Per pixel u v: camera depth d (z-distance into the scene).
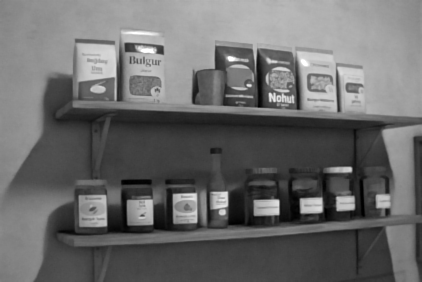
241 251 1.800
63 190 1.578
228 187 1.799
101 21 1.666
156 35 1.612
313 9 2.005
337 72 1.876
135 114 1.514
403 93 2.163
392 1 2.187
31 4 1.578
